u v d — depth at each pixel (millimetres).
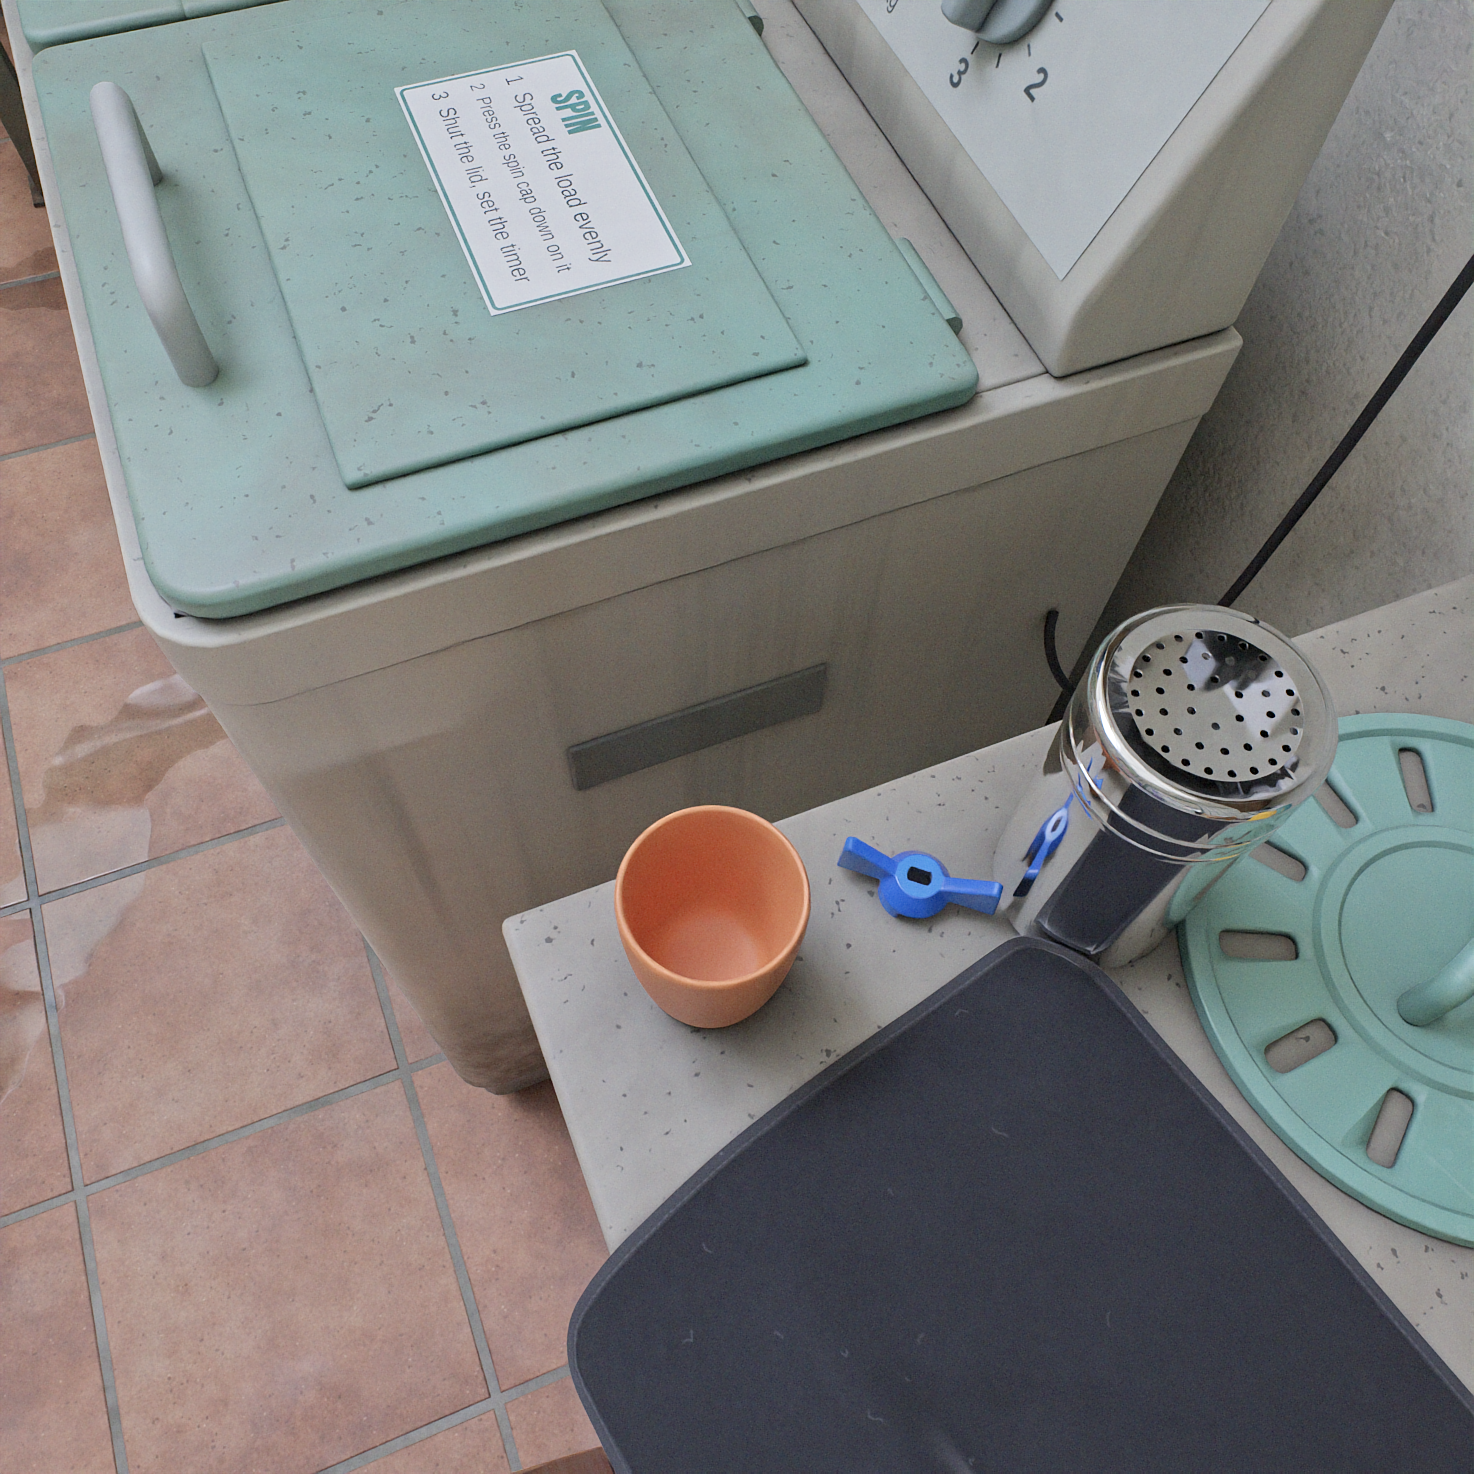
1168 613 352
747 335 488
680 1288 385
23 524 1451
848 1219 396
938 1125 411
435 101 547
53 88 551
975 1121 412
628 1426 376
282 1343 1061
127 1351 1054
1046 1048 424
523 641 515
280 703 487
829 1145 407
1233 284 501
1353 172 552
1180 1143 411
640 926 410
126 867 1258
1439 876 454
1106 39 458
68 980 1201
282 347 484
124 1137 1135
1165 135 442
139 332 485
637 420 472
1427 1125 413
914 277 514
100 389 494
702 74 570
